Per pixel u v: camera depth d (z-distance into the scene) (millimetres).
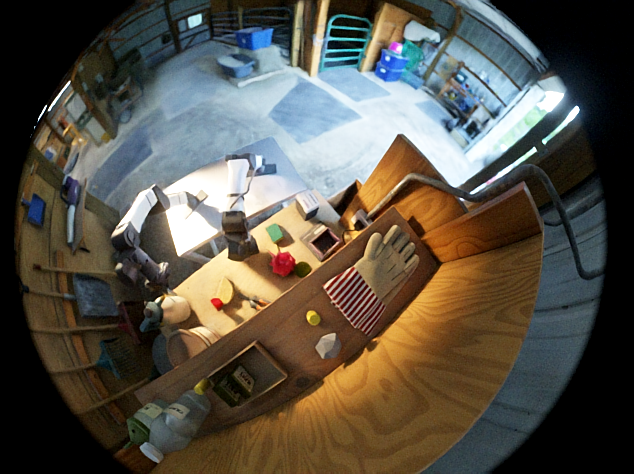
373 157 2140
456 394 103
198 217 886
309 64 2342
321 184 1941
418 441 78
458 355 152
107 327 637
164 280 431
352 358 345
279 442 173
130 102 1765
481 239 271
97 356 413
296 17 1494
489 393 68
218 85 2365
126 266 314
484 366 103
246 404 294
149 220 1624
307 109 2275
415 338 260
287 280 812
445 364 158
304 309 374
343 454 109
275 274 814
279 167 1013
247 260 816
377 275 383
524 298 112
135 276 335
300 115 2221
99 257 943
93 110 928
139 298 1317
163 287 448
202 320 715
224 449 170
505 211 194
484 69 1487
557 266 138
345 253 416
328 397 256
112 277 1039
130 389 474
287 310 370
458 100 2826
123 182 1694
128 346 792
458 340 175
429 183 340
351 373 293
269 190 967
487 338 131
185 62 2805
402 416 128
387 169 450
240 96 2276
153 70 2791
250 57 2168
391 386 194
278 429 214
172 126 2019
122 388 440
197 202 891
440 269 400
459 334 183
